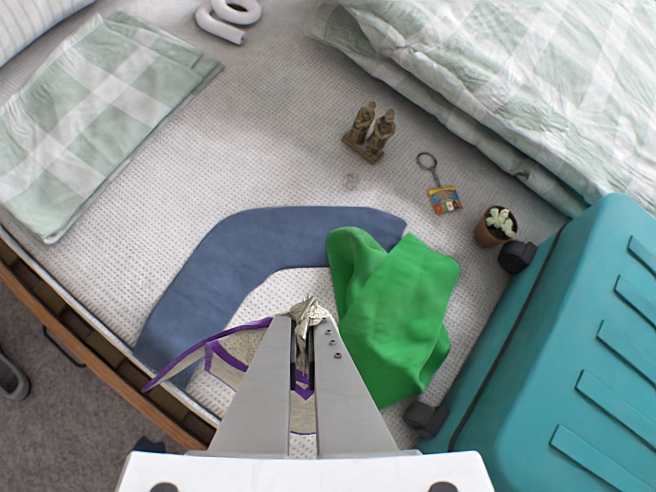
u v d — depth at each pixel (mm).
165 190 644
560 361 423
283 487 91
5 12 583
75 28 717
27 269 774
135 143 641
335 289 628
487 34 713
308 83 746
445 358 615
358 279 616
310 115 725
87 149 629
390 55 669
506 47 711
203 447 674
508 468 379
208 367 353
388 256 632
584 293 454
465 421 478
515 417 397
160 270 604
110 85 674
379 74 718
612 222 494
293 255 636
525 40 725
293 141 705
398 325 609
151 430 993
